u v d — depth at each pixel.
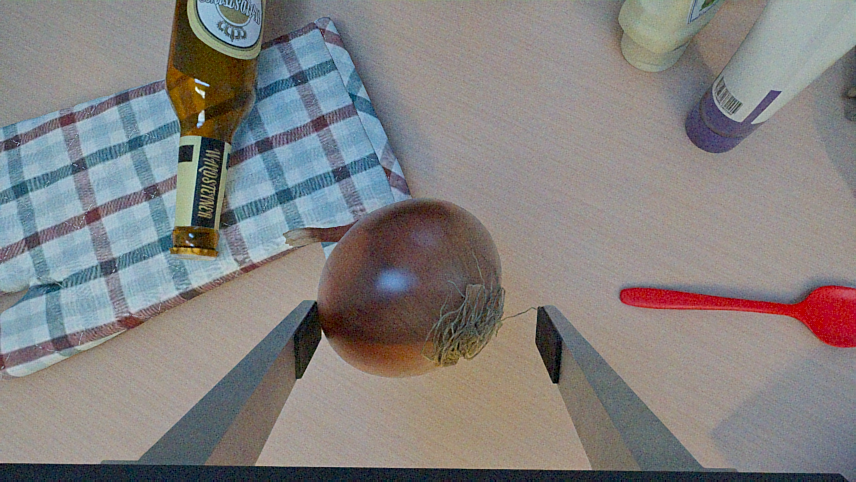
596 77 0.350
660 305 0.299
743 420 0.284
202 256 0.282
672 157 0.330
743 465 0.278
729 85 0.277
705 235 0.315
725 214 0.318
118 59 0.372
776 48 0.241
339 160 0.315
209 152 0.287
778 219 0.316
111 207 0.312
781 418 0.284
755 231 0.314
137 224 0.310
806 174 0.323
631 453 0.111
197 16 0.284
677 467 0.102
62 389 0.307
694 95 0.342
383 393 0.297
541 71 0.353
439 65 0.358
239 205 0.309
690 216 0.319
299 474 0.079
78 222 0.312
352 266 0.172
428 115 0.347
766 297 0.303
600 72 0.351
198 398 0.301
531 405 0.292
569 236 0.319
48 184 0.321
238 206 0.309
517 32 0.363
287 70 0.335
